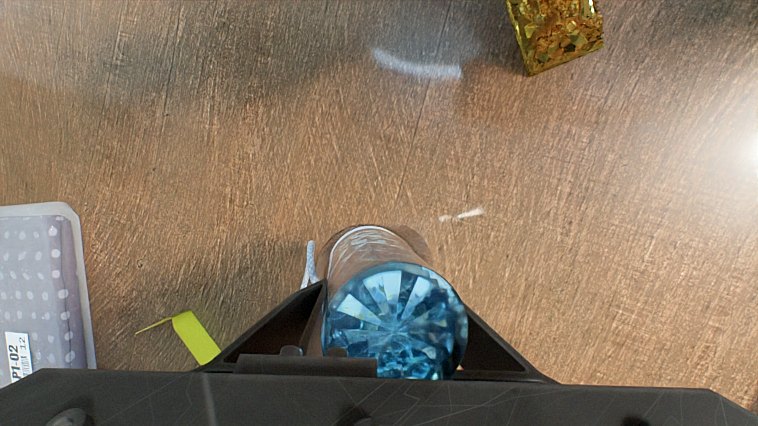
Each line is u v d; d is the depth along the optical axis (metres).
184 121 0.333
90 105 0.370
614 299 0.234
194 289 0.346
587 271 0.238
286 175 0.304
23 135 0.407
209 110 0.323
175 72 0.332
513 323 0.256
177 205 0.344
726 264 0.214
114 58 0.354
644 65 0.219
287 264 0.311
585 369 0.243
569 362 0.246
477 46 0.248
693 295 0.221
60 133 0.388
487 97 0.249
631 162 0.225
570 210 0.238
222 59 0.314
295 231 0.306
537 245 0.246
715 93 0.209
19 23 0.394
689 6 0.210
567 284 0.243
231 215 0.325
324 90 0.287
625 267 0.231
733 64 0.206
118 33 0.350
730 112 0.208
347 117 0.282
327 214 0.295
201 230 0.338
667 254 0.223
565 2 0.190
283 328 0.104
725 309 0.216
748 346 0.214
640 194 0.225
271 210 0.312
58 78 0.382
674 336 0.226
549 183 0.241
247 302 0.328
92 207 0.382
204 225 0.336
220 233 0.331
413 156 0.268
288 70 0.295
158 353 0.369
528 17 0.218
